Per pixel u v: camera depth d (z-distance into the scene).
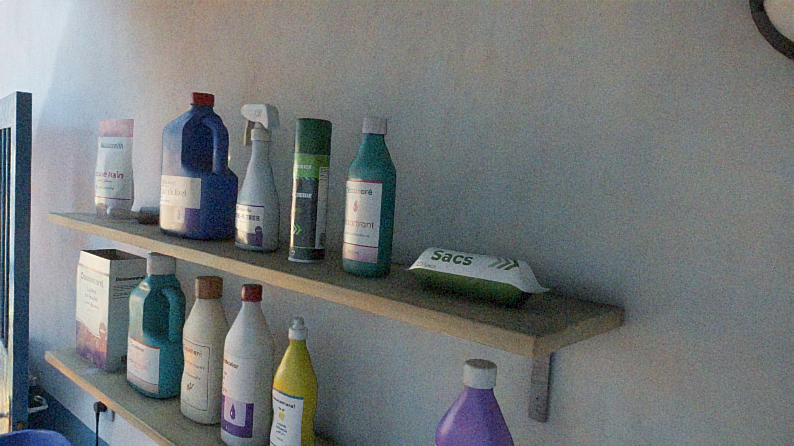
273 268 0.798
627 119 0.684
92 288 1.340
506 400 0.800
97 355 1.327
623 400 0.692
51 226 2.004
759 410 0.599
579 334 0.595
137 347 1.192
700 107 0.631
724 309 0.619
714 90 0.622
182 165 1.052
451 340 0.862
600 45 0.704
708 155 0.627
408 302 0.634
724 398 0.620
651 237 0.668
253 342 0.964
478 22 0.821
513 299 0.635
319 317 1.062
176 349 1.171
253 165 0.957
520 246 0.782
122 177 1.322
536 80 0.762
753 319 0.601
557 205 0.745
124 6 1.589
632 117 0.680
